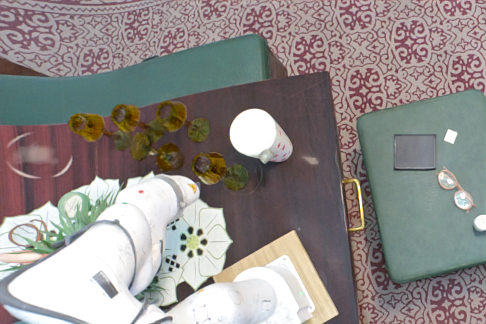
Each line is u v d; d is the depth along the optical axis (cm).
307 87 93.2
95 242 40.7
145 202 55.9
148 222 52.8
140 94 111.2
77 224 75.7
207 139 91.8
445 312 145.8
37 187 90.4
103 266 38.7
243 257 88.9
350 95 154.6
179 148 91.6
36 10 158.4
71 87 111.9
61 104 110.9
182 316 59.0
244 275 80.1
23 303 35.2
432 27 157.7
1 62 125.9
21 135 91.9
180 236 89.3
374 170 109.4
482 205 108.0
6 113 110.8
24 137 91.8
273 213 90.0
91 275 37.2
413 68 155.9
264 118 78.2
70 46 157.1
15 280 36.2
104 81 112.2
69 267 36.5
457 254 106.9
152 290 81.0
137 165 91.1
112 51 156.9
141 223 50.1
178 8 159.0
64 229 74.7
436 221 107.4
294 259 87.9
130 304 40.3
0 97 111.4
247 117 78.2
